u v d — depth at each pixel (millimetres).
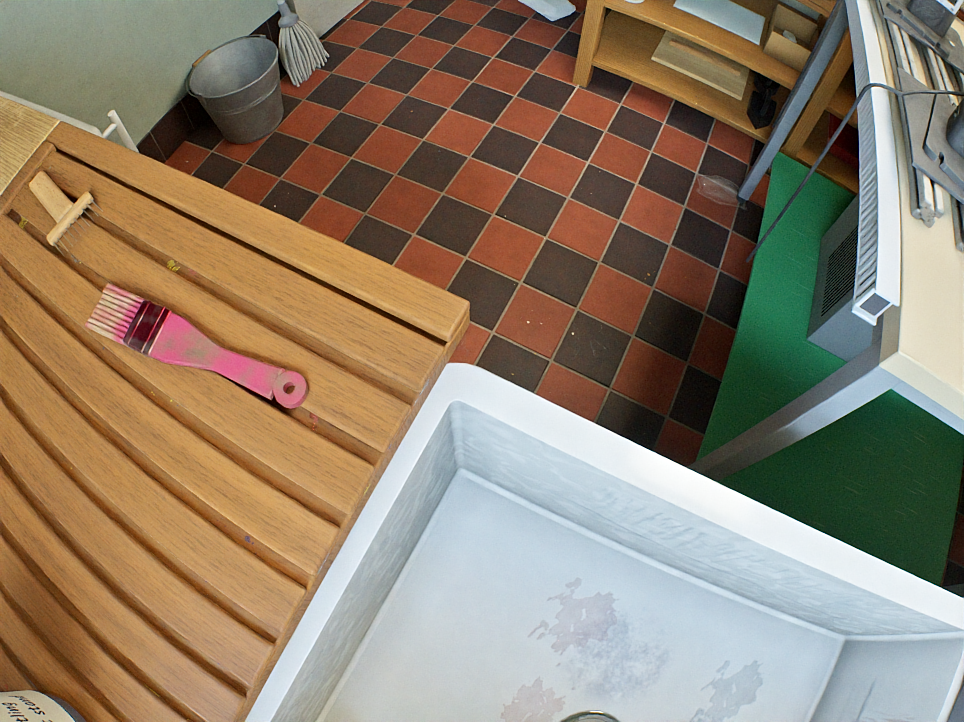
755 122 1505
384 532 389
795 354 1112
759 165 1390
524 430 394
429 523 584
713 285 1437
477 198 1516
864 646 476
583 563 574
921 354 376
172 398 359
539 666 529
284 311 384
